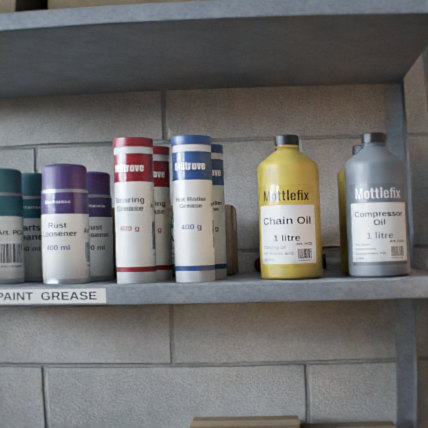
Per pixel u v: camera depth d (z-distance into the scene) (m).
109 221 1.282
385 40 1.231
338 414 1.549
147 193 1.142
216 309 1.577
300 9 1.093
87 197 1.173
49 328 1.596
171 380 1.574
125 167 1.137
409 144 1.571
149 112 1.608
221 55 1.317
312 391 1.555
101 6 1.113
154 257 1.147
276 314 1.569
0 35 1.143
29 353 1.595
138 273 1.128
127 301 1.085
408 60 1.368
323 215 1.574
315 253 1.131
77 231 1.149
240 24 1.132
